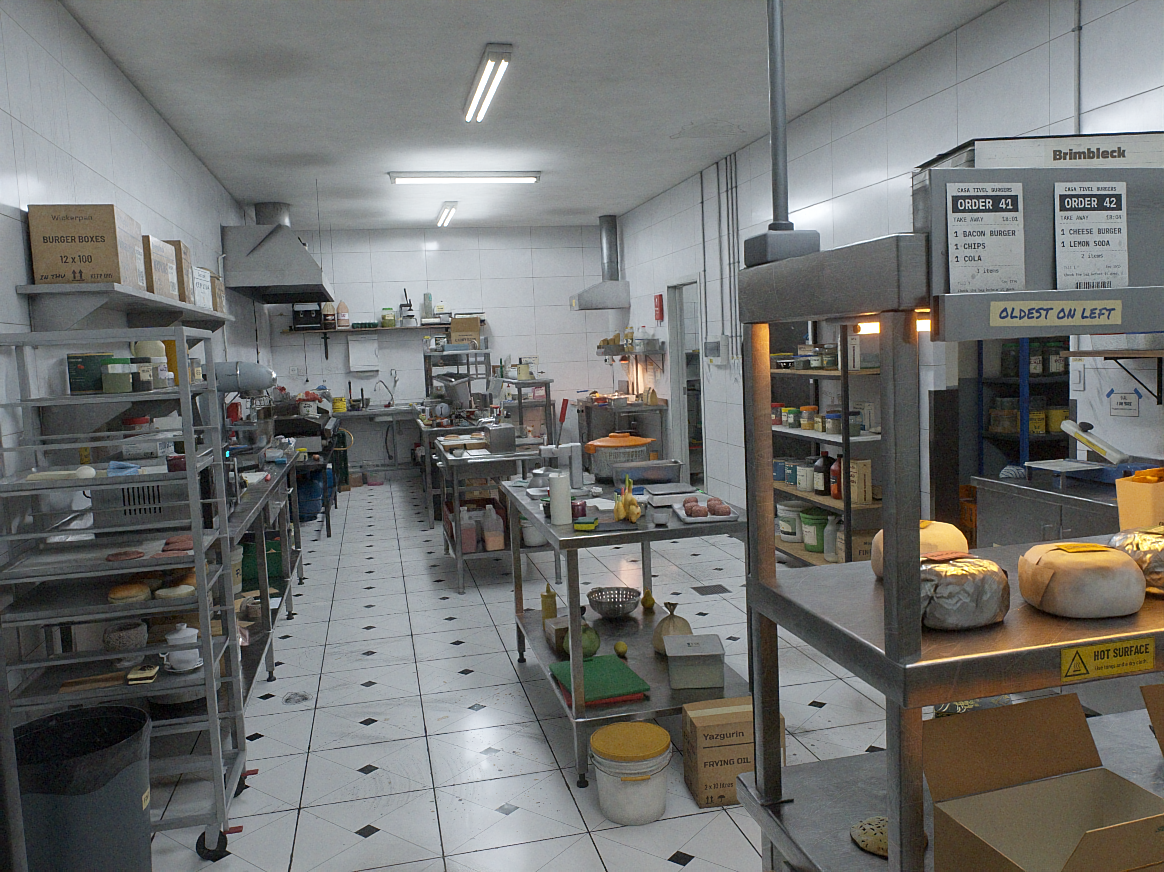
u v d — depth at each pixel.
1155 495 1.187
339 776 3.316
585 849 2.760
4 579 2.611
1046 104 4.026
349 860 2.760
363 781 3.268
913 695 0.861
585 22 4.241
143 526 2.673
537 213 10.210
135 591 2.723
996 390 5.756
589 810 2.990
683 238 8.712
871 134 5.411
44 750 2.524
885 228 5.332
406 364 11.092
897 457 0.851
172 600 2.712
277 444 6.862
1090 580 0.954
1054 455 5.755
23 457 3.018
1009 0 4.208
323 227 10.519
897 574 0.862
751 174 7.104
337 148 6.567
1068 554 0.979
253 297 9.019
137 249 3.568
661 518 3.149
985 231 0.830
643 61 4.871
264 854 2.816
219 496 3.125
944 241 0.824
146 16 3.918
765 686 1.198
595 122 6.157
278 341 10.738
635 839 2.802
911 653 0.871
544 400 10.950
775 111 1.129
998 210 0.832
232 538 3.224
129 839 2.376
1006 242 0.835
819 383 6.248
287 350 10.768
